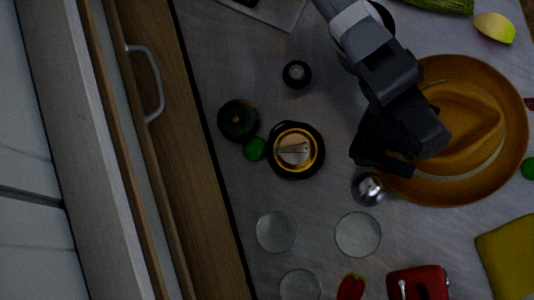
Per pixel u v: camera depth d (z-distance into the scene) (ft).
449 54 5.929
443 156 5.548
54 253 2.864
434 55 5.936
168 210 5.683
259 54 6.064
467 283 5.816
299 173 5.962
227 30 6.096
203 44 6.098
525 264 5.736
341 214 5.919
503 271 5.700
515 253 5.747
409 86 4.532
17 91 2.973
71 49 3.180
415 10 6.019
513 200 5.848
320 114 5.995
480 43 5.966
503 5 5.981
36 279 2.622
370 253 5.881
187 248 5.836
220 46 6.088
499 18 5.825
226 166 6.004
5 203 2.555
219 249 5.821
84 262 3.100
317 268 5.895
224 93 6.054
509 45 5.951
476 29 5.978
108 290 3.085
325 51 6.034
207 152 5.889
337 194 5.934
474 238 5.842
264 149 5.892
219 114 5.910
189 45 6.104
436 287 5.345
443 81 5.663
